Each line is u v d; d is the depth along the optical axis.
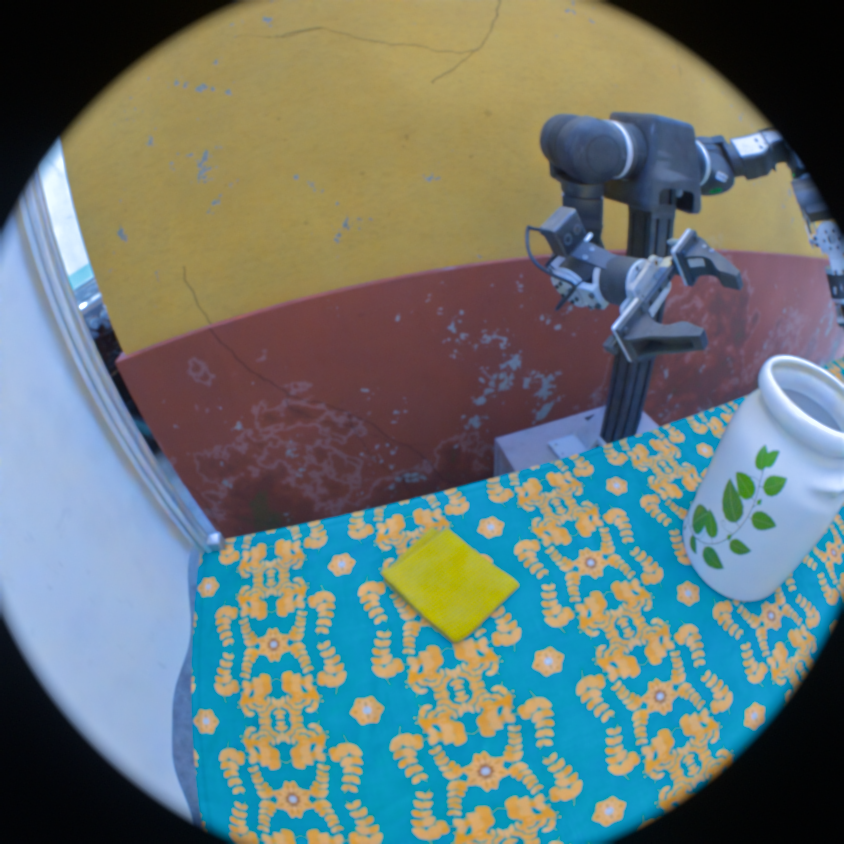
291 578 0.440
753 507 0.278
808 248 1.028
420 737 0.289
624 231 0.872
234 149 0.580
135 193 0.560
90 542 0.262
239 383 0.865
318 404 0.953
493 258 0.856
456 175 0.722
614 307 0.985
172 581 0.396
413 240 0.792
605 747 0.249
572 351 1.042
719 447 0.346
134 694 0.253
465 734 0.287
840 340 1.508
